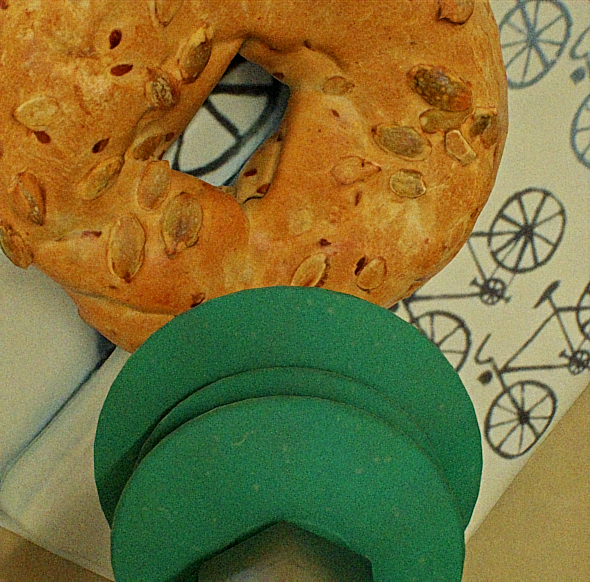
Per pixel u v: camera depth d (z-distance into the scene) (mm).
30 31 161
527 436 255
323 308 88
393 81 180
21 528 214
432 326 238
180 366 89
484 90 182
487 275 238
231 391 84
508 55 219
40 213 172
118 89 166
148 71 166
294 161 186
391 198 188
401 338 89
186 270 184
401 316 235
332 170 184
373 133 185
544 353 249
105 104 166
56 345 213
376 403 84
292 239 187
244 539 77
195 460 78
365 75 181
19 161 168
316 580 71
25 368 211
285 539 73
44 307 209
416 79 179
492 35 189
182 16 167
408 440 79
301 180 186
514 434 253
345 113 185
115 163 173
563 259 243
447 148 183
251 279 188
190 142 212
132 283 182
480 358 245
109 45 162
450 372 91
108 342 219
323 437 78
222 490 78
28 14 161
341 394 83
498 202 234
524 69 222
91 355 219
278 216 186
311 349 88
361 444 78
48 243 178
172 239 180
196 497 79
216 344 88
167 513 79
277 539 74
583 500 297
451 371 91
